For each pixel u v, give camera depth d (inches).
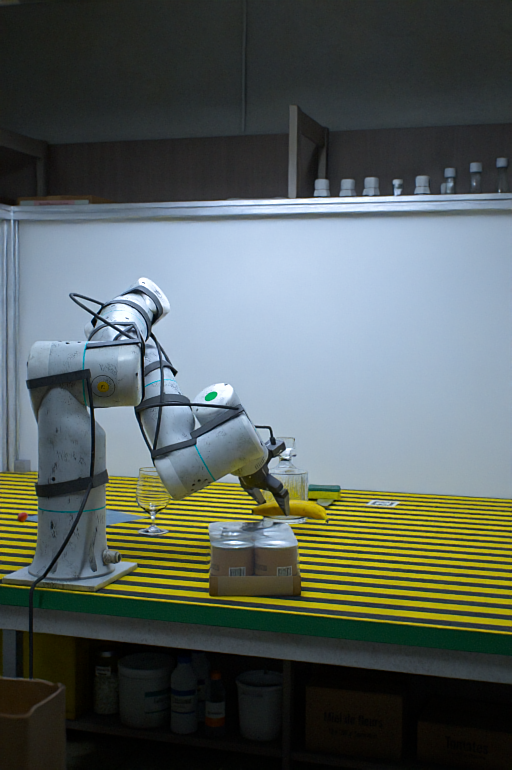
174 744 136.38
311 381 118.70
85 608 72.31
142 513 102.35
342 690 125.20
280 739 129.90
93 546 75.25
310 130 128.43
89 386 73.68
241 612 68.93
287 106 139.81
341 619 66.94
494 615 67.82
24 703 46.20
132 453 125.71
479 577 77.91
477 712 126.20
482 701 134.50
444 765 122.73
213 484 120.88
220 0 141.86
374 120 136.44
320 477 118.95
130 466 125.87
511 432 112.43
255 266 119.99
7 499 109.53
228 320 121.28
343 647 67.40
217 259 121.31
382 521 99.43
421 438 115.33
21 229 128.63
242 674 133.49
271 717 129.21
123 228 124.60
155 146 144.12
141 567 80.03
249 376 120.86
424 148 133.22
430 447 115.08
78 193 147.94
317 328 118.19
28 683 46.09
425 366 114.80
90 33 147.80
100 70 147.63
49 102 150.24
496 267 112.04
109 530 93.95
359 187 135.95
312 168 137.69
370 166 135.39
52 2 149.32
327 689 125.70
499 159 117.22
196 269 122.13
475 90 132.43
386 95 135.81
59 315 127.68
